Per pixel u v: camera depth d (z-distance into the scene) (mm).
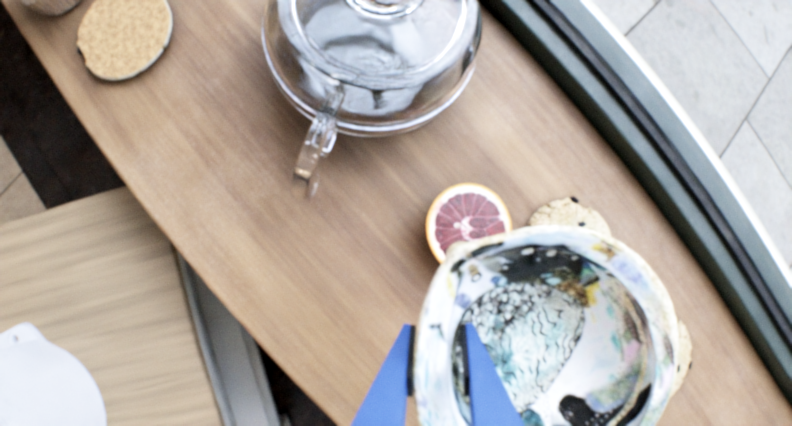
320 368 386
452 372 199
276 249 393
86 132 927
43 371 387
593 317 221
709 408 428
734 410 432
